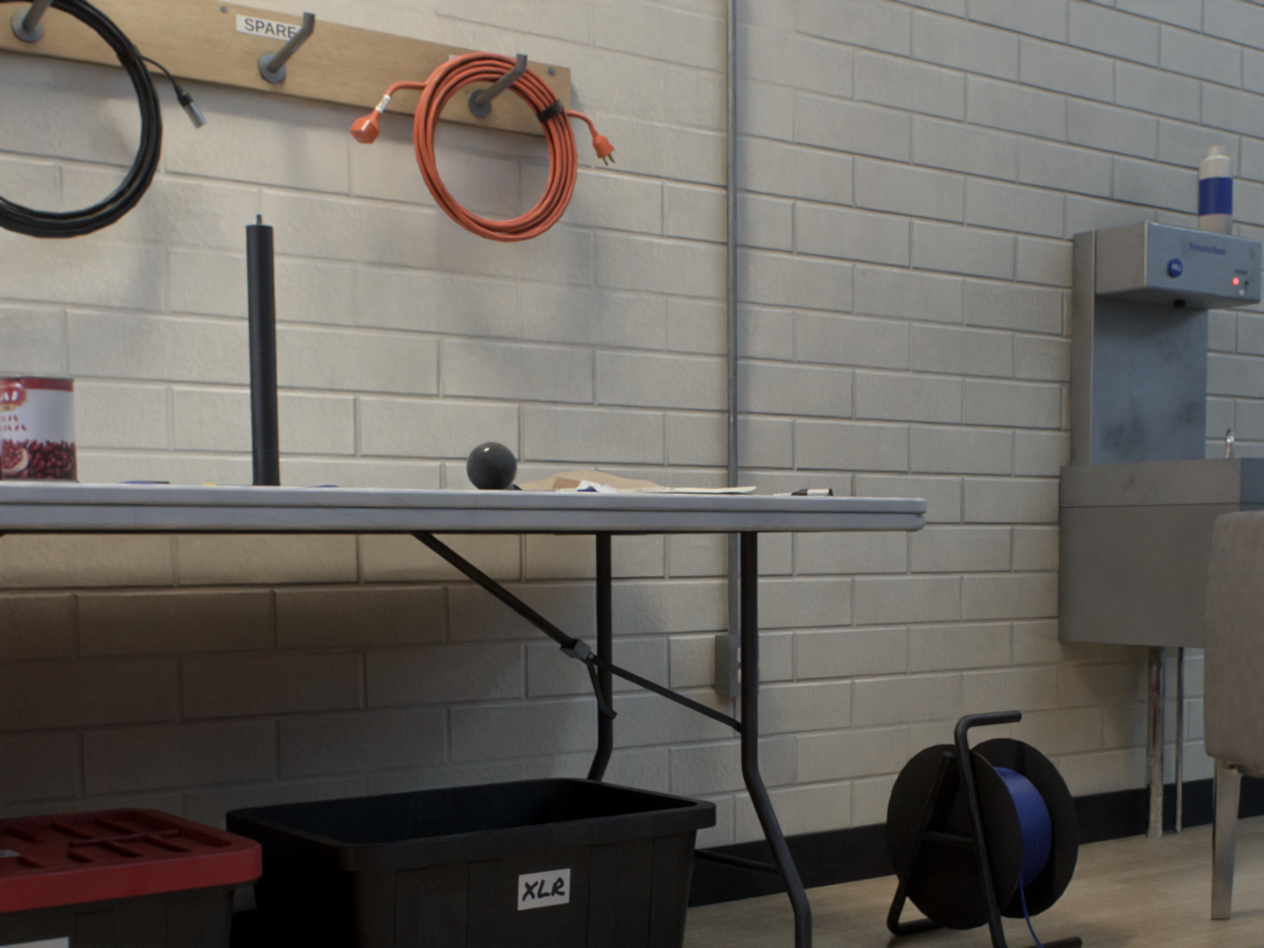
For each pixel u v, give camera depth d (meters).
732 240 3.207
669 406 3.173
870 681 3.522
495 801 2.744
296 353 2.731
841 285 3.403
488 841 2.281
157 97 2.508
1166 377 3.927
